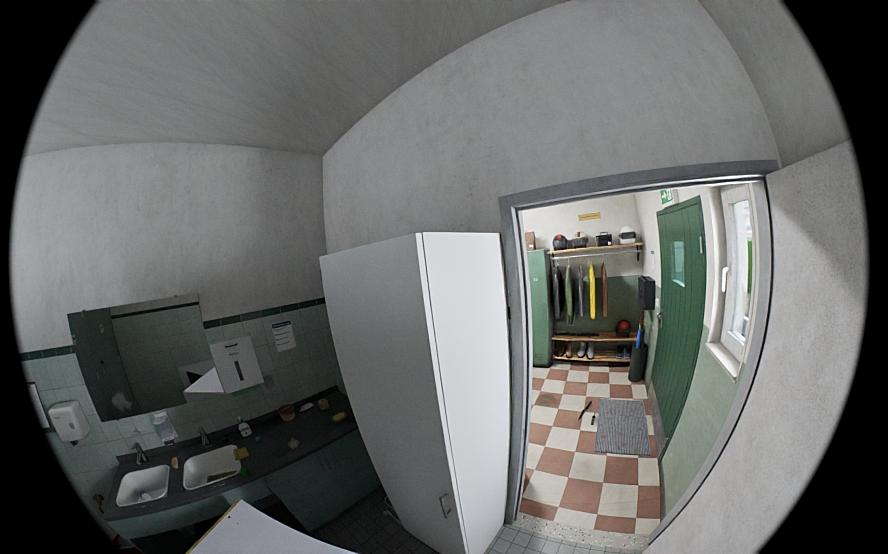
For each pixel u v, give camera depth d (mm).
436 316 477
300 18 443
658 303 1656
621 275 2544
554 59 559
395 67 879
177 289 783
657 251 1670
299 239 1527
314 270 1615
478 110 788
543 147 662
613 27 380
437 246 498
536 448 1529
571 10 445
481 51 725
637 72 394
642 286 1921
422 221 1032
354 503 1022
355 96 1047
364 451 1219
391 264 504
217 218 1024
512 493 826
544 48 567
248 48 463
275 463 733
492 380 681
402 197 1099
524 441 827
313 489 847
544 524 760
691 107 311
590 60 482
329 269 720
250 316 1179
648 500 563
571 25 472
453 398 503
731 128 230
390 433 626
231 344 962
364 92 1031
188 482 345
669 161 410
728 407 331
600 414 1673
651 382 1560
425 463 533
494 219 812
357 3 460
